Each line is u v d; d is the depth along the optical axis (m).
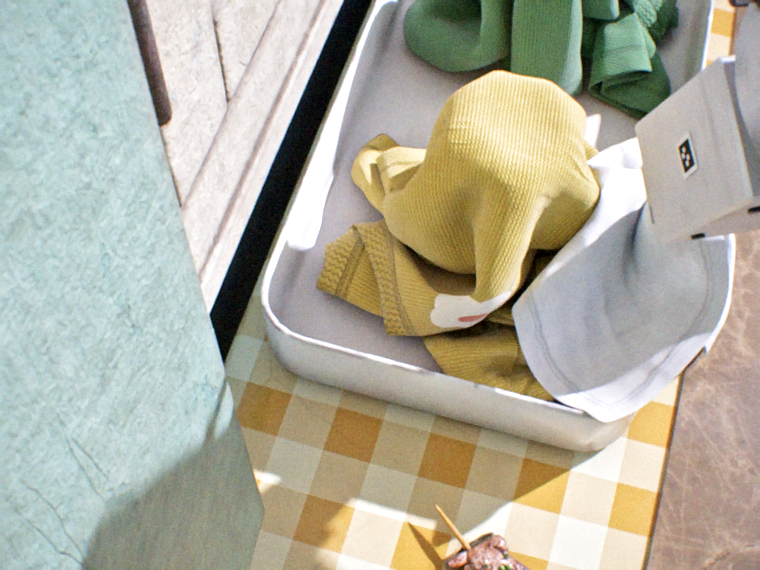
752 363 0.579
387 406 0.571
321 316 0.593
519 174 0.508
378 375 0.541
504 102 0.530
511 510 0.543
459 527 0.538
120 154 0.207
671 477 0.548
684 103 0.393
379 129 0.655
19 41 0.154
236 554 0.403
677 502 0.541
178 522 0.306
